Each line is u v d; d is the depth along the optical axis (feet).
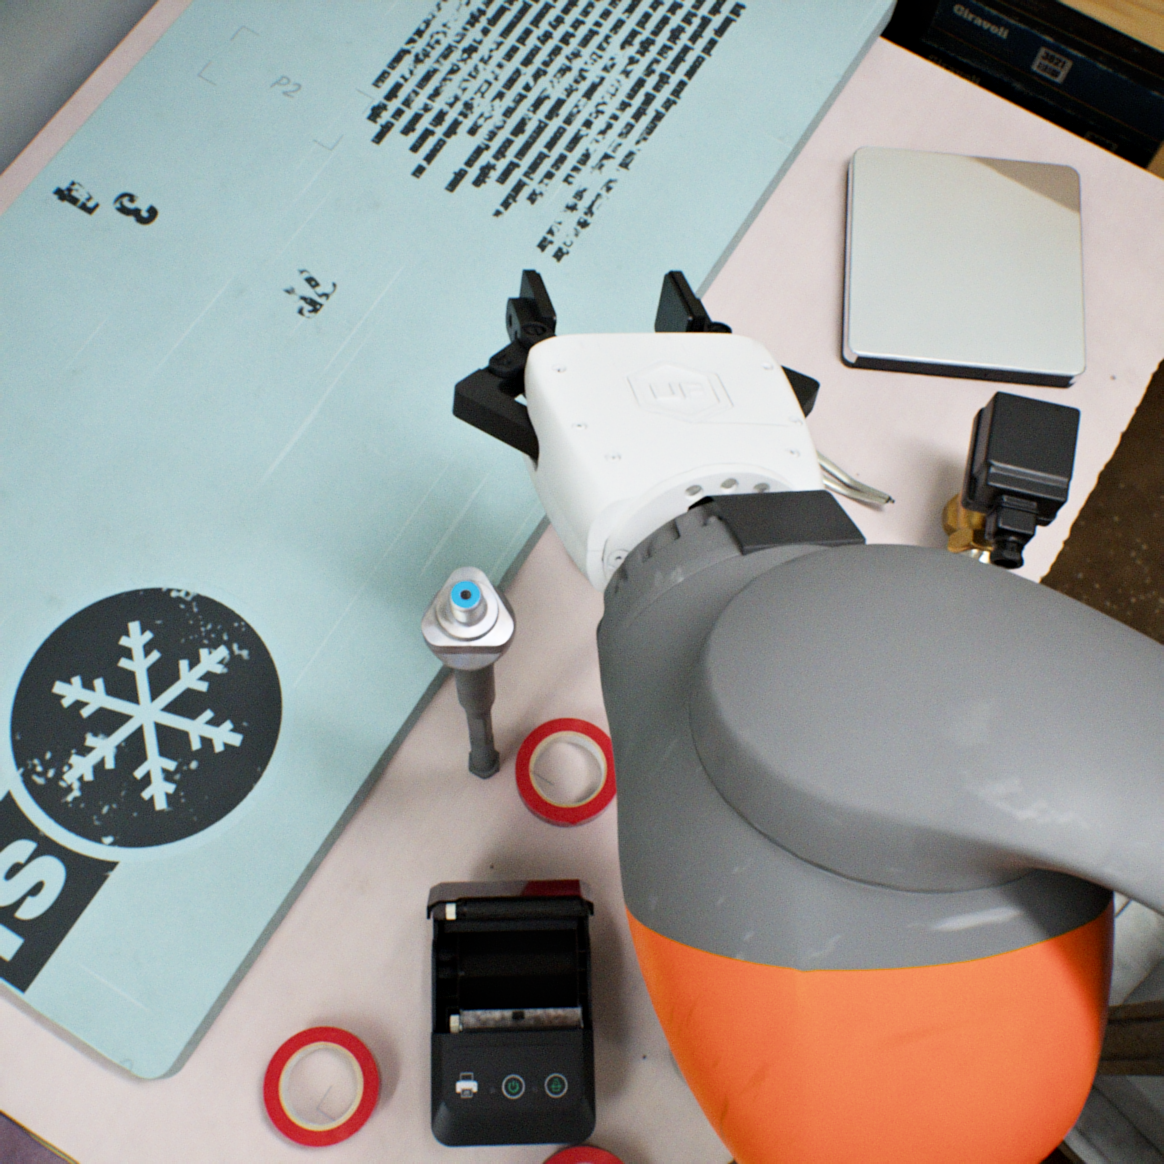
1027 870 1.076
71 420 2.624
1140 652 1.110
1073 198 2.892
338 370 2.675
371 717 2.459
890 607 1.126
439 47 2.924
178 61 2.892
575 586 2.653
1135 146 3.371
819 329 2.849
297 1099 2.344
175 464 2.602
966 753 1.031
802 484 1.628
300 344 2.690
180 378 2.659
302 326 2.703
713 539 1.420
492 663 1.697
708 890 1.139
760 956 1.111
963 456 2.767
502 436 1.773
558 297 2.741
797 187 2.957
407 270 2.750
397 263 2.754
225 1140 2.320
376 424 2.641
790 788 1.055
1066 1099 1.168
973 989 1.094
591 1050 2.254
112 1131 2.319
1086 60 3.251
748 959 1.118
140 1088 2.342
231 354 2.679
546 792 2.525
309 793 2.412
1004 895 1.081
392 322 2.712
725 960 1.133
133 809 2.392
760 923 1.108
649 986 1.246
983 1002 1.099
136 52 3.014
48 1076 2.344
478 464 2.621
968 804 1.018
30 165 2.914
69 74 3.033
